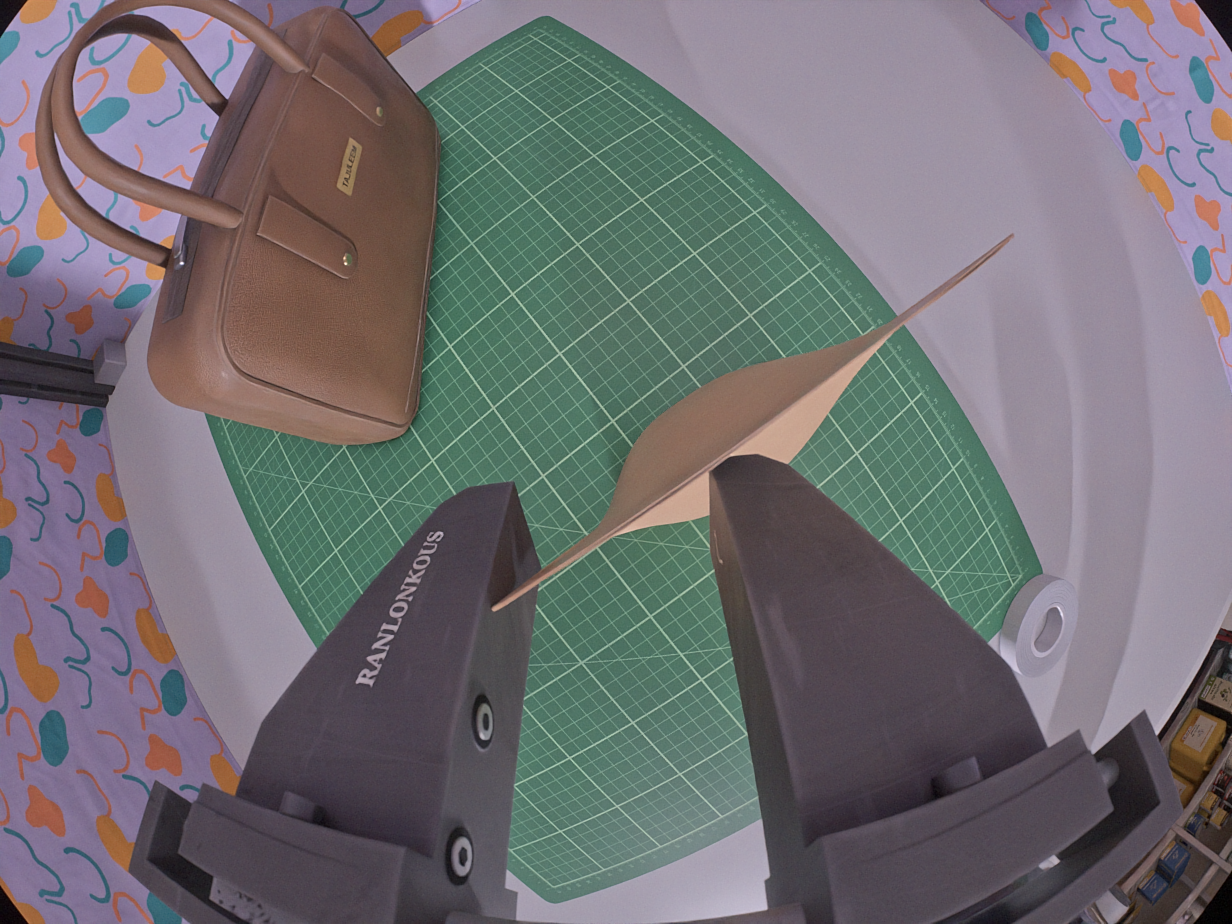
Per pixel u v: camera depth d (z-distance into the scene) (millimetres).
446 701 55
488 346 278
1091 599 224
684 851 254
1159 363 214
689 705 258
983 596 237
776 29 264
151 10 87
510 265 278
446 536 84
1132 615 214
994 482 239
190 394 132
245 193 123
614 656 264
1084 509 229
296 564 291
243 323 131
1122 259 221
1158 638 204
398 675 59
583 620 267
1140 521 217
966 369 246
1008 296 241
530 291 276
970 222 245
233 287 125
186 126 216
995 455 242
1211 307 180
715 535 92
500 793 59
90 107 110
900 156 252
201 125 229
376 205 193
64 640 185
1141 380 219
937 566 243
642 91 272
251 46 197
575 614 267
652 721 260
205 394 133
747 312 261
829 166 259
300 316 158
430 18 290
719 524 87
